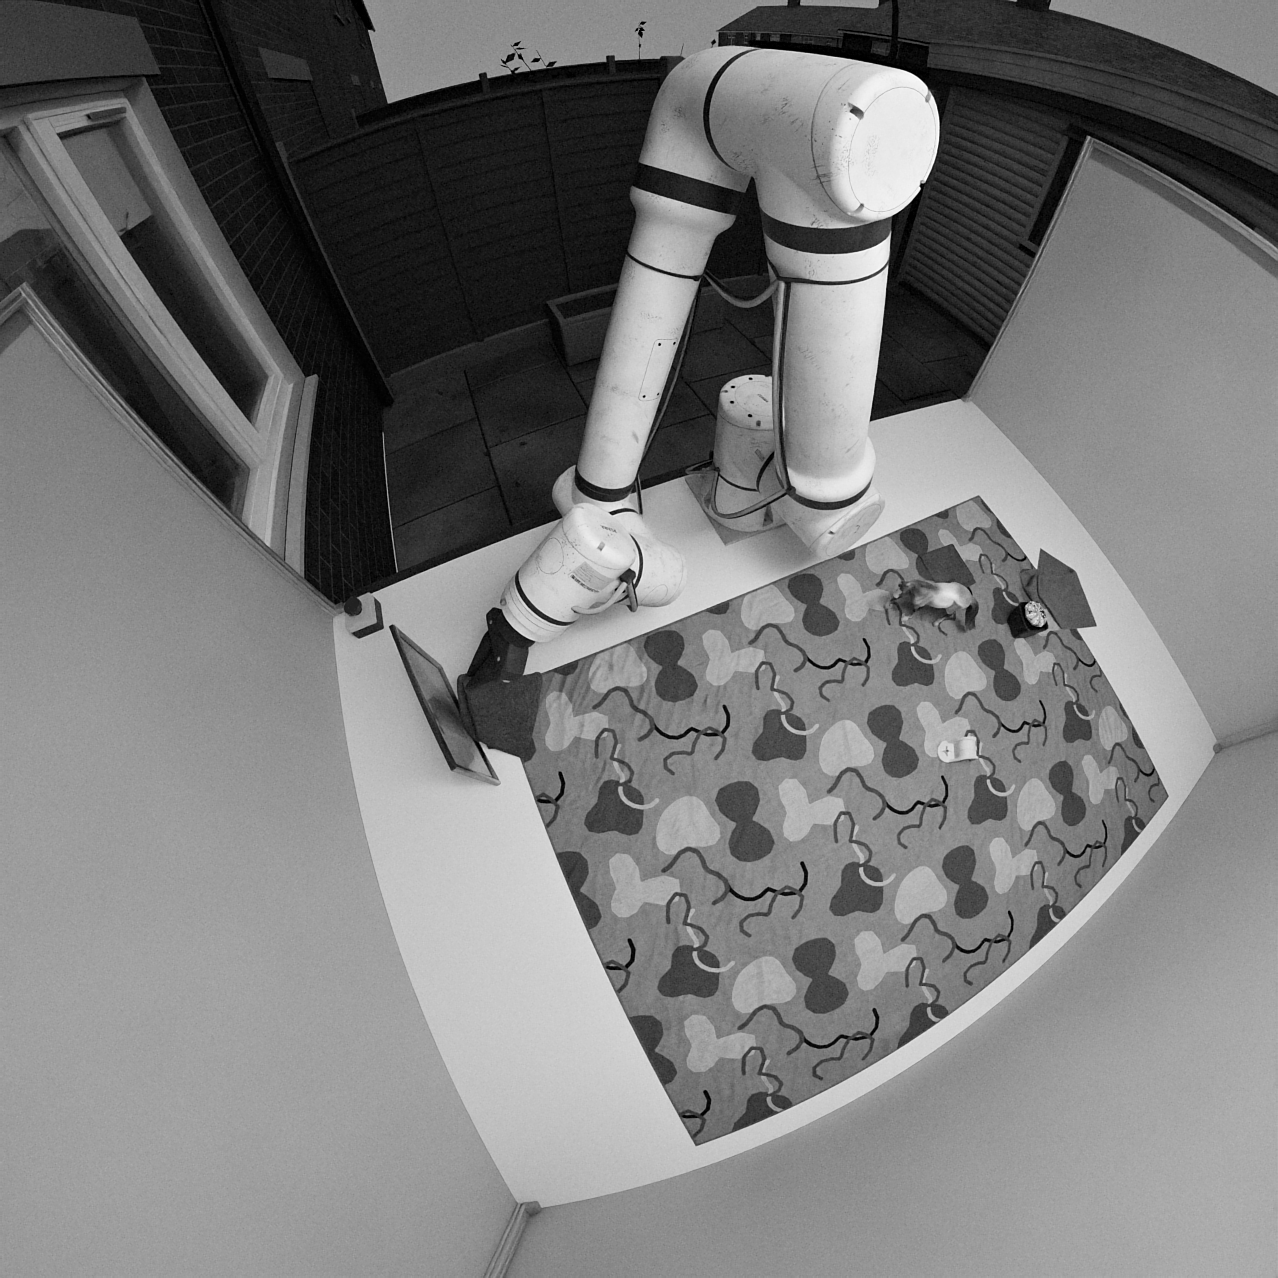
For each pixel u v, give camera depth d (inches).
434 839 28.88
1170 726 29.70
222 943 12.42
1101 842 25.96
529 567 22.48
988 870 26.41
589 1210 14.85
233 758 19.02
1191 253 18.46
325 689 31.92
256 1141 7.25
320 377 66.98
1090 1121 8.40
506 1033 22.43
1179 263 19.86
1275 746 19.92
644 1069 21.40
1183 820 24.05
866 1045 21.30
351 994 18.07
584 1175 17.05
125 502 15.39
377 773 30.99
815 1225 10.21
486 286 95.54
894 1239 7.78
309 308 66.47
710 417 98.72
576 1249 11.44
